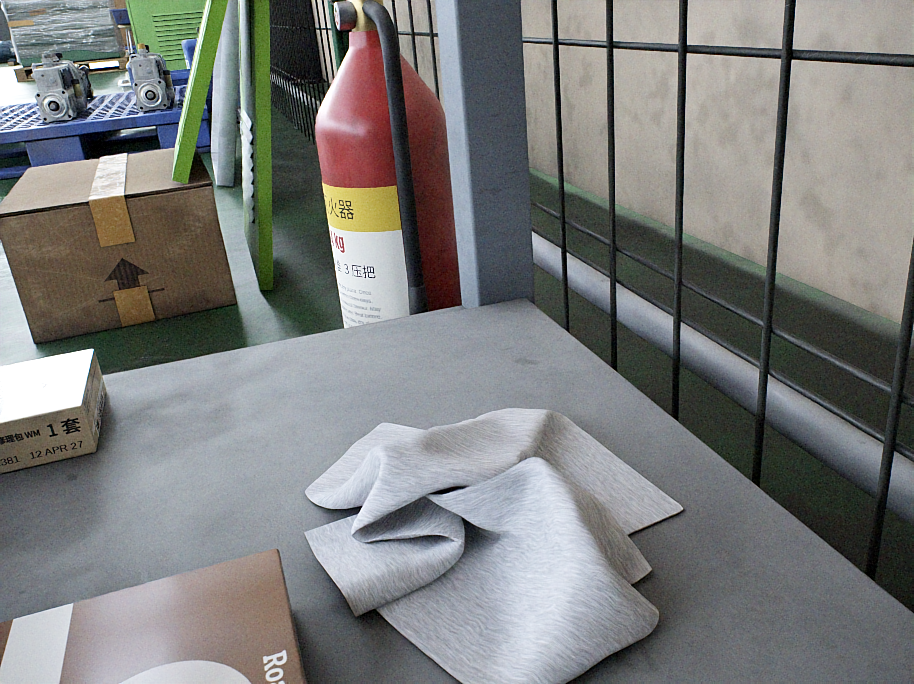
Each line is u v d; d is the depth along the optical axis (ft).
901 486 1.445
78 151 8.504
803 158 3.464
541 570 1.027
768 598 1.013
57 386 1.553
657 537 1.142
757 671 0.909
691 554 1.102
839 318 3.329
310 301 4.075
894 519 2.108
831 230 3.390
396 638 1.003
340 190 2.542
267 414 1.595
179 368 1.844
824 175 3.364
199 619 0.915
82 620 0.930
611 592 0.948
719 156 4.041
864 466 1.522
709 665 0.923
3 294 4.631
